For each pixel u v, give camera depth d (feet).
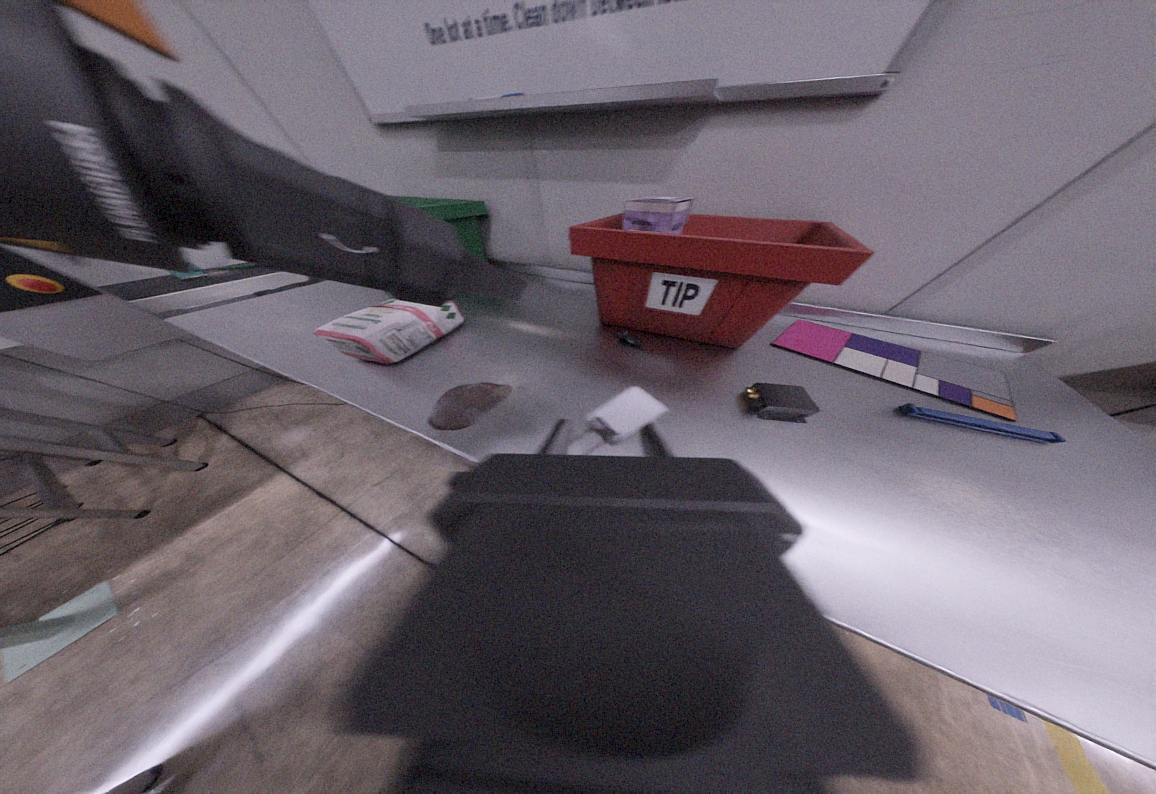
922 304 1.559
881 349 1.504
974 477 0.882
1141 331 1.298
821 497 0.820
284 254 0.285
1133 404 1.574
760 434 1.016
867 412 1.118
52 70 0.166
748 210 1.500
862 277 1.561
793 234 1.420
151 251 0.244
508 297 0.565
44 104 0.168
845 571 0.667
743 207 1.497
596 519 0.190
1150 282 1.158
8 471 3.221
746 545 0.168
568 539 0.173
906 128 1.066
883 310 1.668
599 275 1.367
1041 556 0.699
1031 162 1.022
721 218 1.483
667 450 0.335
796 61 1.010
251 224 0.257
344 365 1.337
